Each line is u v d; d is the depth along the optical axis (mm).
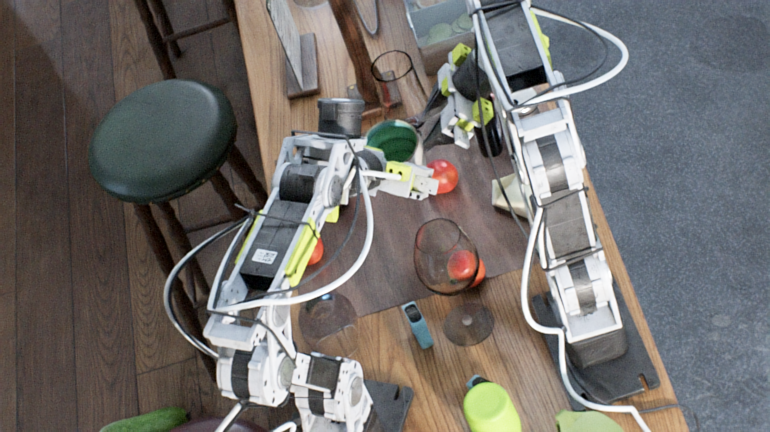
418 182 1854
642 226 3368
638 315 1955
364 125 2324
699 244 3293
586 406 1884
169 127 2894
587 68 3744
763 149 3424
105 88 4186
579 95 3689
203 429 2392
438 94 1932
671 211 3374
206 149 2837
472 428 1818
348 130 1738
